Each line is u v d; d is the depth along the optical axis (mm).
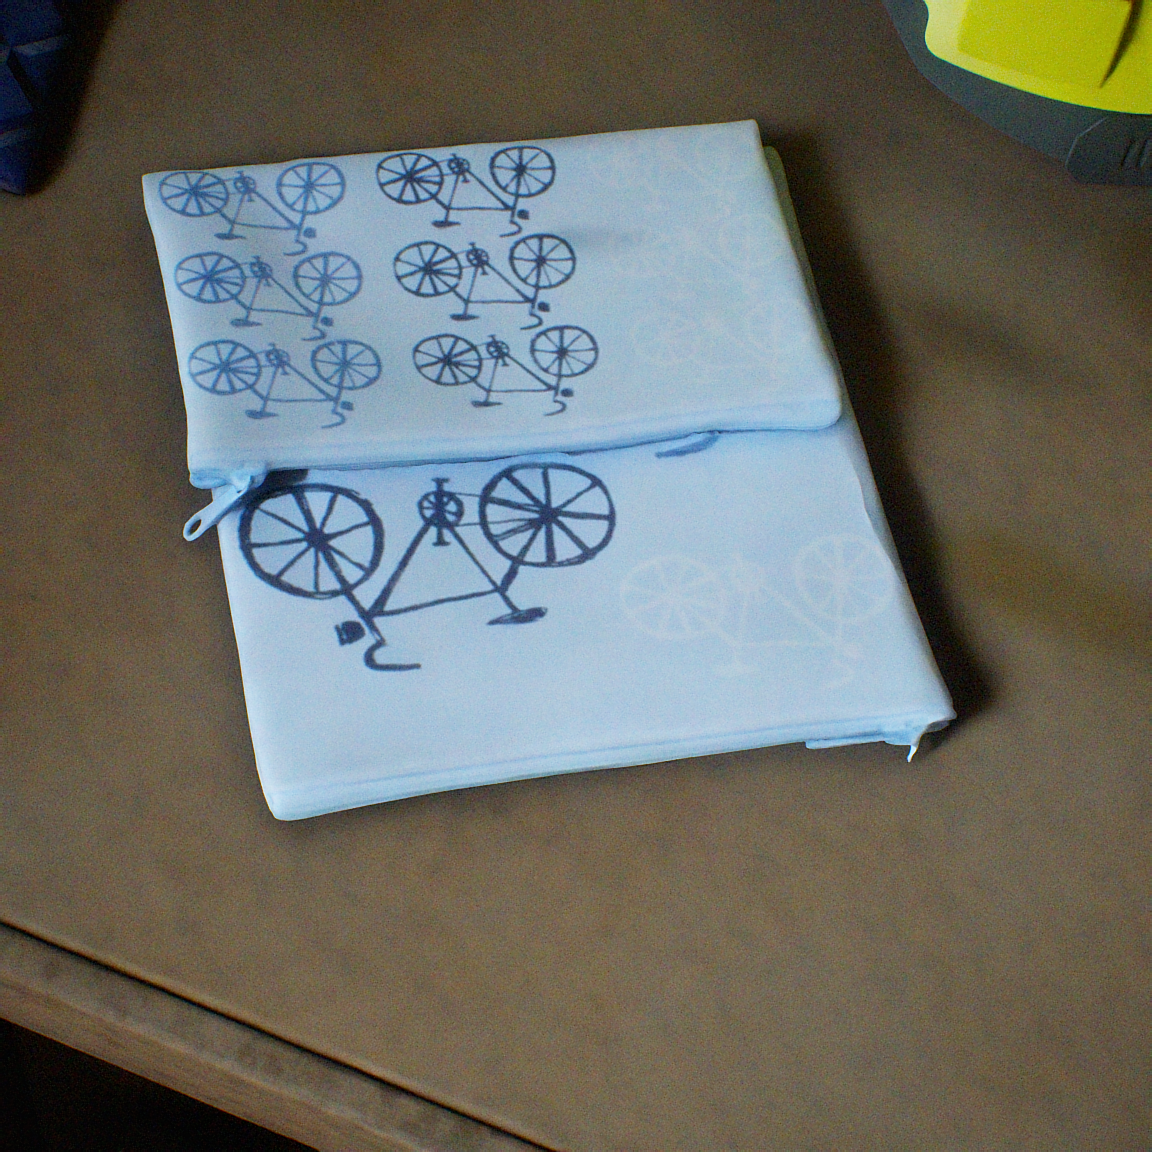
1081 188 655
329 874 511
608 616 544
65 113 610
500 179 599
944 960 524
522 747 521
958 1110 506
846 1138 499
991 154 656
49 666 526
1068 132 638
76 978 489
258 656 526
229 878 507
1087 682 569
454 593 544
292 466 546
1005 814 547
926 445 599
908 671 547
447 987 502
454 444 557
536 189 600
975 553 584
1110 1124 510
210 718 526
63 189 597
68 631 531
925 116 660
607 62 651
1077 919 535
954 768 551
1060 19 597
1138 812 553
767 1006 512
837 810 540
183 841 509
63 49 612
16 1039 853
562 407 567
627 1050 501
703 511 566
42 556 540
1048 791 552
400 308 577
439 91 635
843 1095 504
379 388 560
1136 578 588
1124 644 577
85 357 571
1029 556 586
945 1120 505
